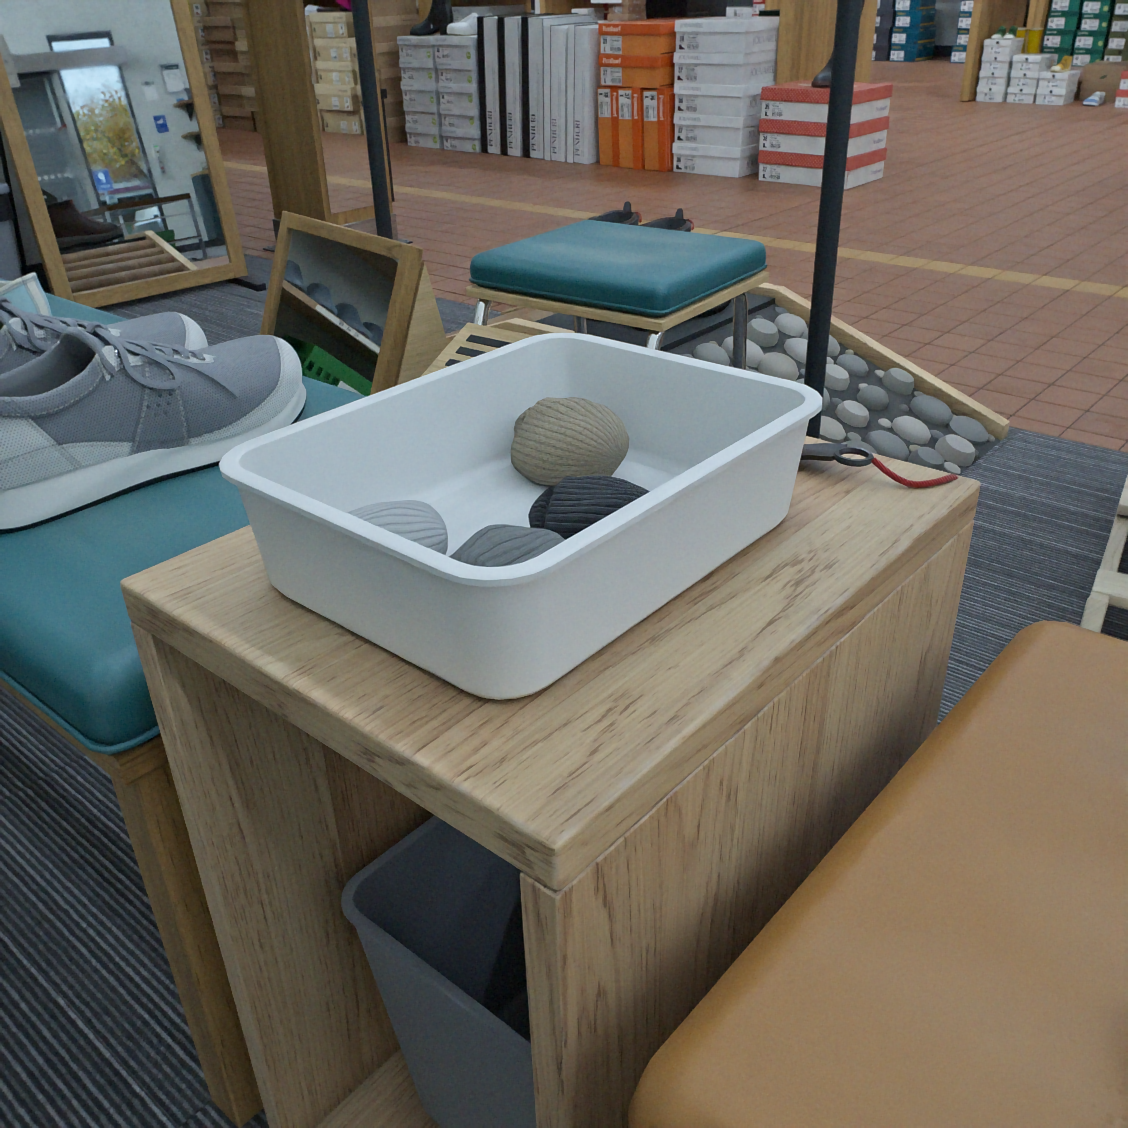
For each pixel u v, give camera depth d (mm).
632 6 8041
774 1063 374
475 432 620
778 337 2038
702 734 429
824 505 591
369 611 463
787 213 3821
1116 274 2966
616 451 590
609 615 459
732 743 455
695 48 4375
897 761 656
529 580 395
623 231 1613
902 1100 361
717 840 475
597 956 418
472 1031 629
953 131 5504
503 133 5171
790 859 559
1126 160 4583
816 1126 353
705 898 486
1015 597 1488
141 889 1055
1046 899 435
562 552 406
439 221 3875
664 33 4421
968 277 2984
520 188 4419
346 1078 791
